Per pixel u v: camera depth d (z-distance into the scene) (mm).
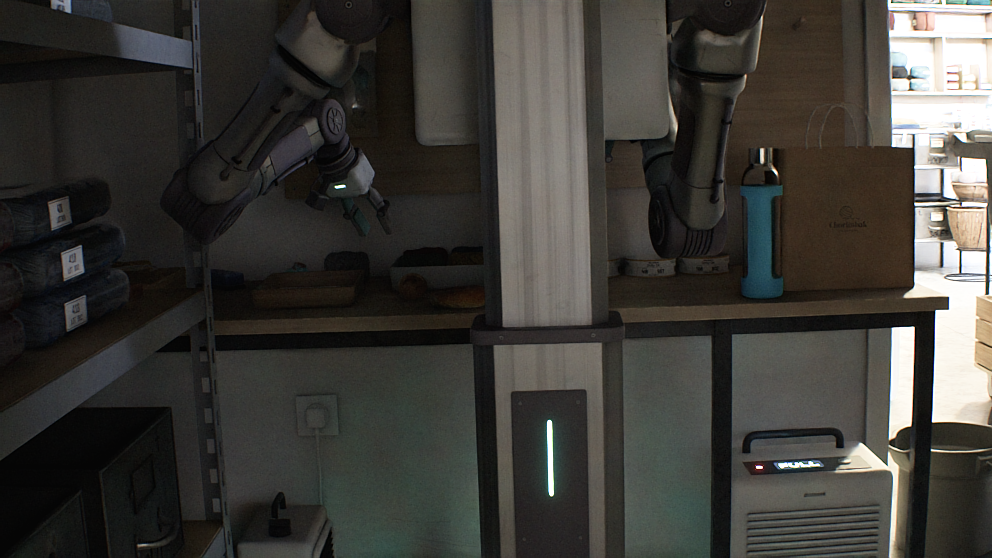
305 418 2426
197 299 1773
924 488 1963
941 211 8104
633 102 1348
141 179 2373
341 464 2449
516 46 1242
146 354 1500
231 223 1586
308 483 2455
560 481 1283
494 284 1283
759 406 2433
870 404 2419
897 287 2007
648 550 2473
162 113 2356
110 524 1441
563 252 1268
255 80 2348
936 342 5773
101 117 2357
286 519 2022
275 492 2458
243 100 2353
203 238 1532
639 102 1348
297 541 1990
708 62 1445
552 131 1252
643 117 1350
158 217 2383
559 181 1258
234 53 2341
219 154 1495
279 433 2441
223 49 2340
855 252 2000
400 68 2327
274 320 1900
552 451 1279
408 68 2327
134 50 1472
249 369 2424
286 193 2359
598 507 1288
